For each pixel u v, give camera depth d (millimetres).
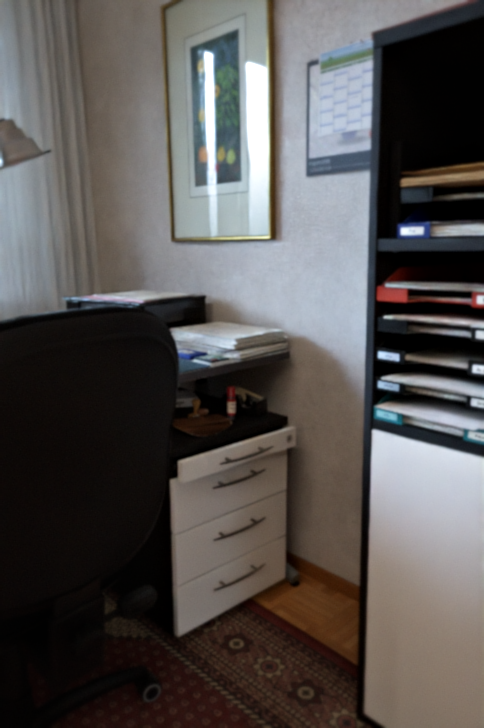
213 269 2084
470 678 1121
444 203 1148
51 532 838
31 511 804
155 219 2286
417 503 1145
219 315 2100
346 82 1557
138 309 862
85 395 782
